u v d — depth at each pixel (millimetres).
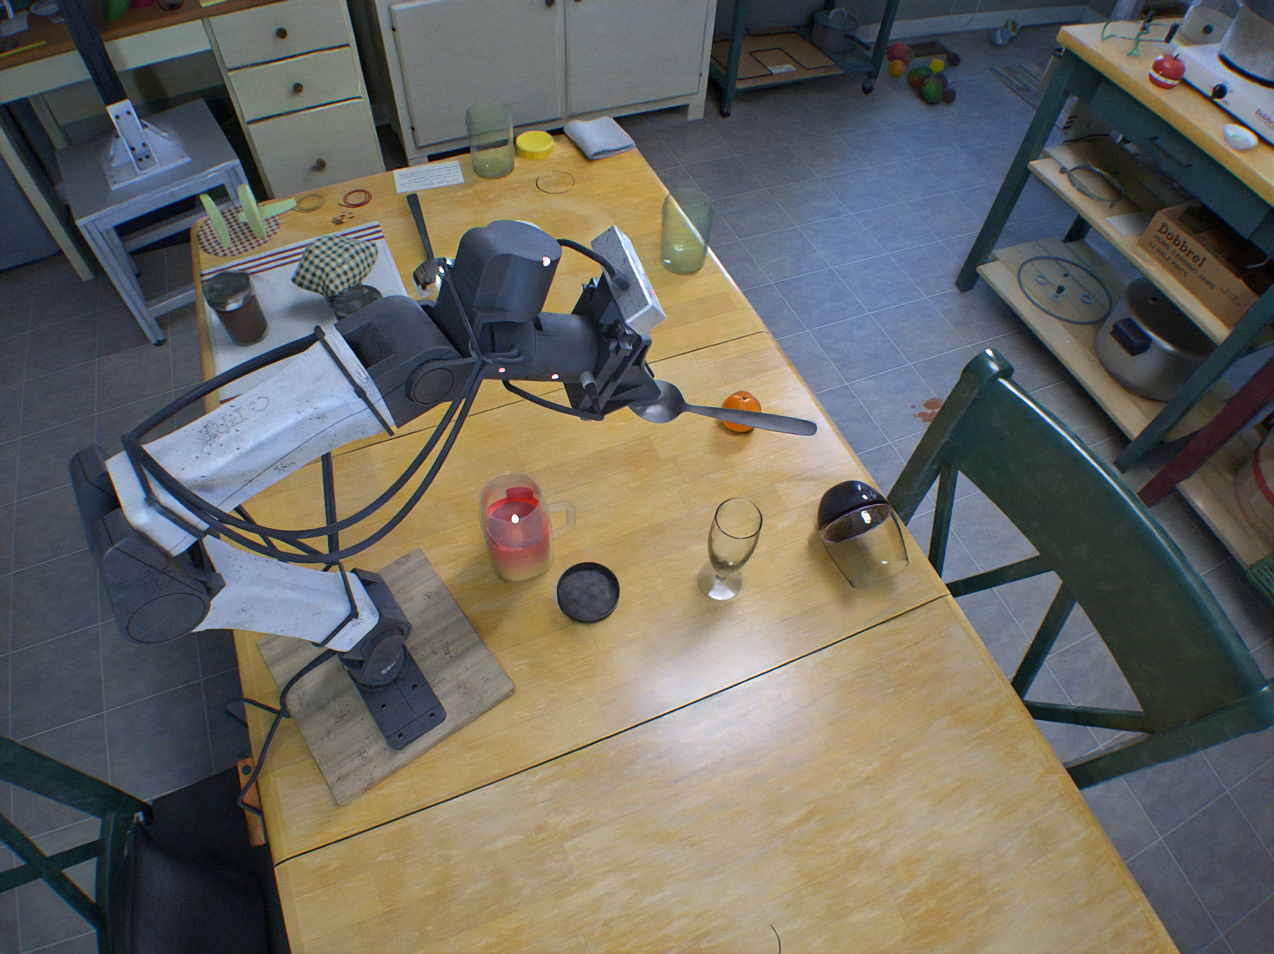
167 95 2370
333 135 2259
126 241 2195
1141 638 769
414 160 2568
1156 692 754
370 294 1064
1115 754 790
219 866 958
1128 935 727
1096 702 1650
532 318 558
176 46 1864
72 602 1681
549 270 531
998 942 725
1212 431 1704
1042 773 824
